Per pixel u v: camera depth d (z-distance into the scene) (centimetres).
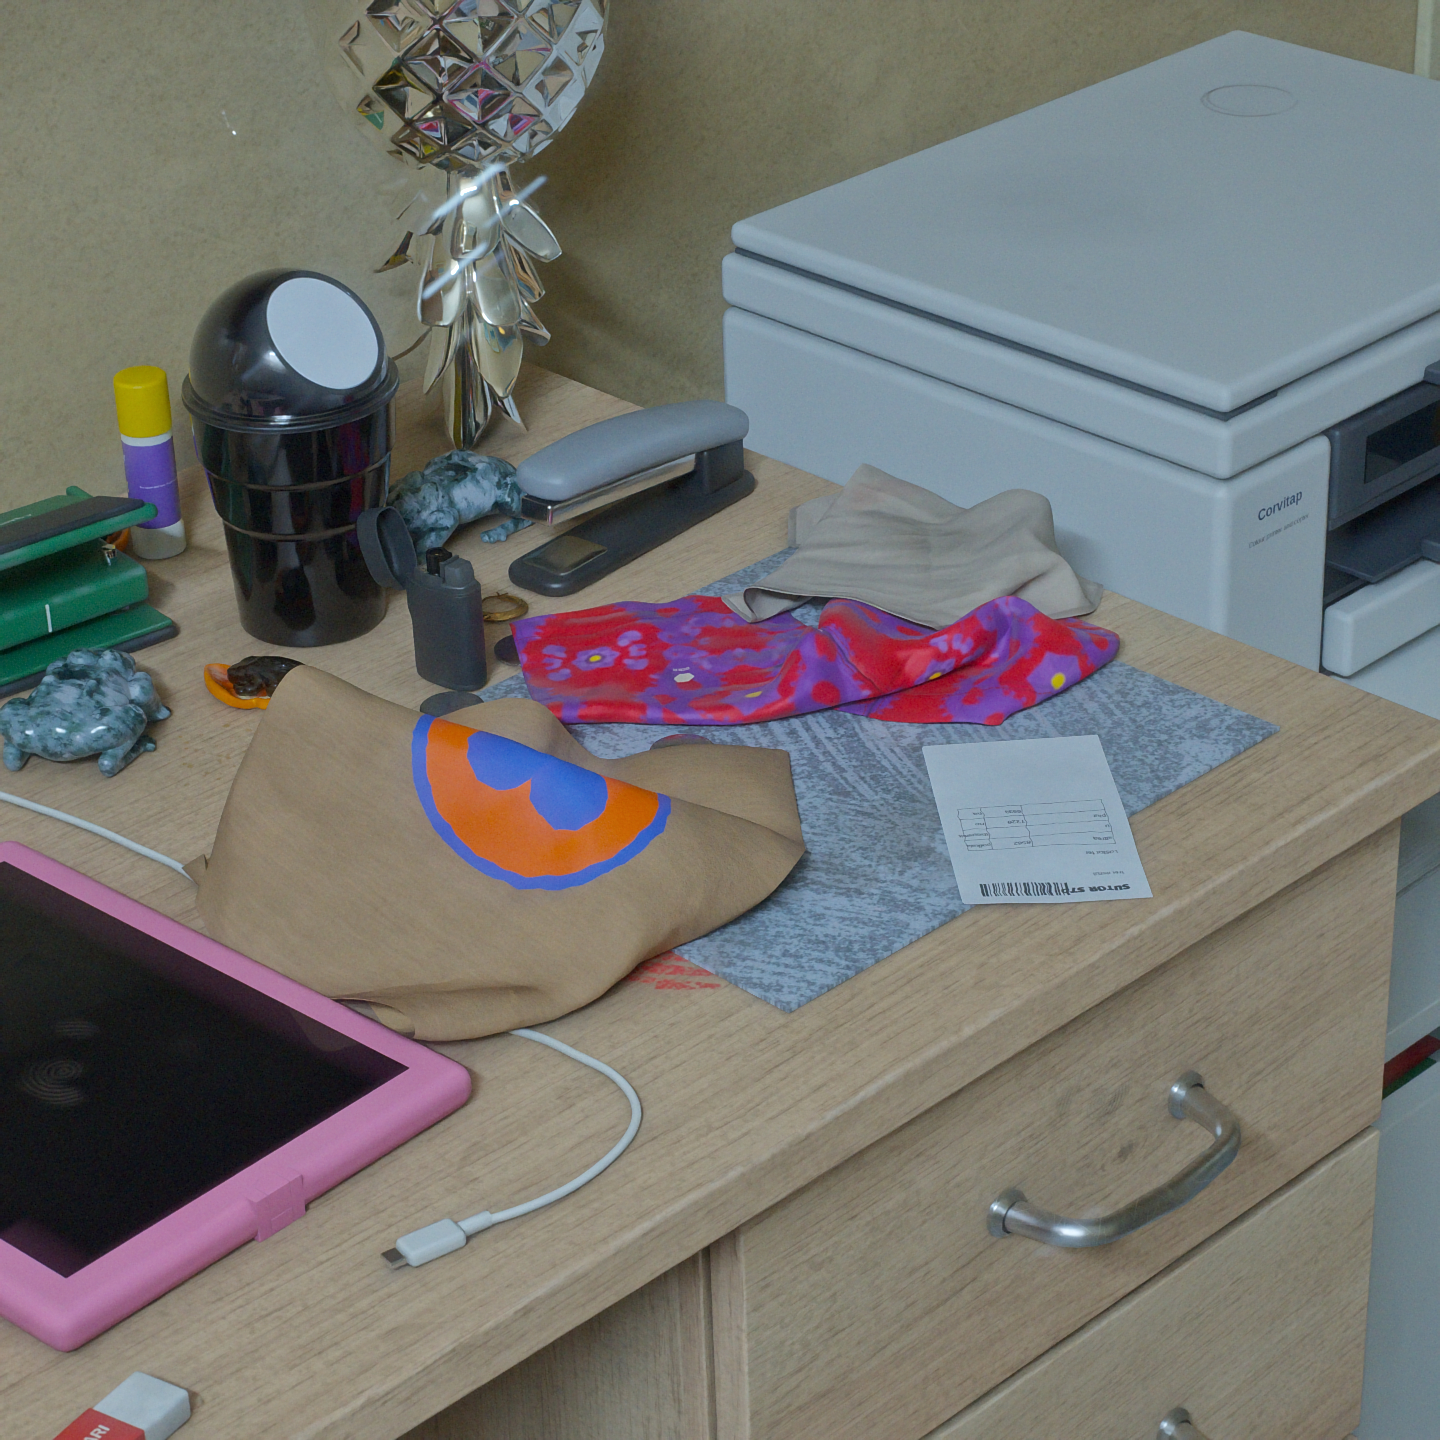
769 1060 130.6
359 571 159.3
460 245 169.5
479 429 177.2
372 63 163.7
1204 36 227.3
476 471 168.3
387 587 165.2
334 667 158.5
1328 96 201.8
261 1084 127.2
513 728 145.9
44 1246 119.4
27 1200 121.6
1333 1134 157.8
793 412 188.8
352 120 168.1
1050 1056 139.9
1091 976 136.4
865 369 183.7
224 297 155.0
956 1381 142.8
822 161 206.0
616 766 148.5
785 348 187.5
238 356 153.1
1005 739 150.4
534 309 193.7
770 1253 131.1
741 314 189.6
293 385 153.0
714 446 169.6
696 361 204.0
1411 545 182.3
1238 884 141.7
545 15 162.9
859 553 162.6
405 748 135.7
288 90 176.9
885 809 145.7
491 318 171.9
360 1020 130.7
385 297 185.9
